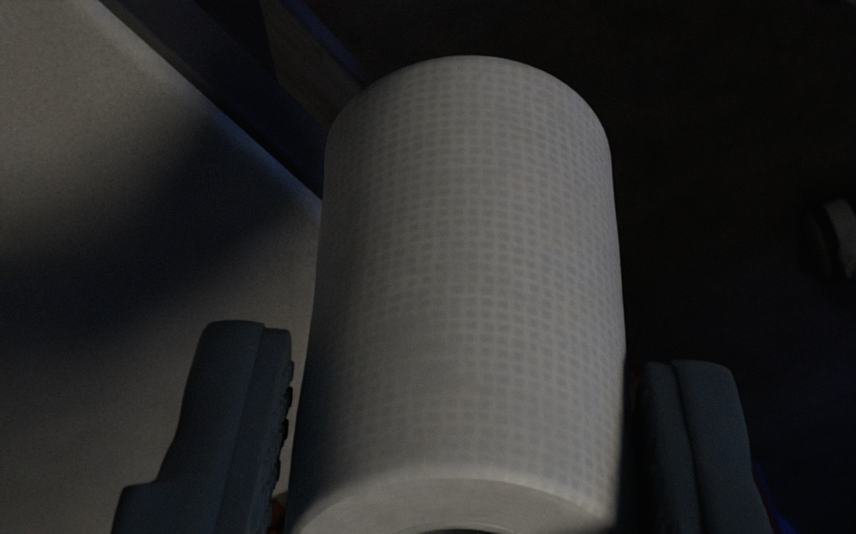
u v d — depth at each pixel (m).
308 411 0.187
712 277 2.017
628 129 1.727
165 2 0.288
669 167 1.802
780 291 2.083
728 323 2.122
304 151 0.321
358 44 1.522
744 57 1.672
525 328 0.183
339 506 0.173
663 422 0.181
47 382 0.349
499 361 0.178
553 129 0.211
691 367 0.190
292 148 0.315
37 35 0.266
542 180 0.202
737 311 2.101
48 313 0.329
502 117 0.208
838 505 2.704
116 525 0.157
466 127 0.206
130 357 0.349
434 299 0.185
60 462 0.378
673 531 0.166
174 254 0.322
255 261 0.331
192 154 0.299
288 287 0.341
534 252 0.192
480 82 0.213
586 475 0.173
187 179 0.304
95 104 0.282
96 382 0.354
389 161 0.206
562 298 0.189
